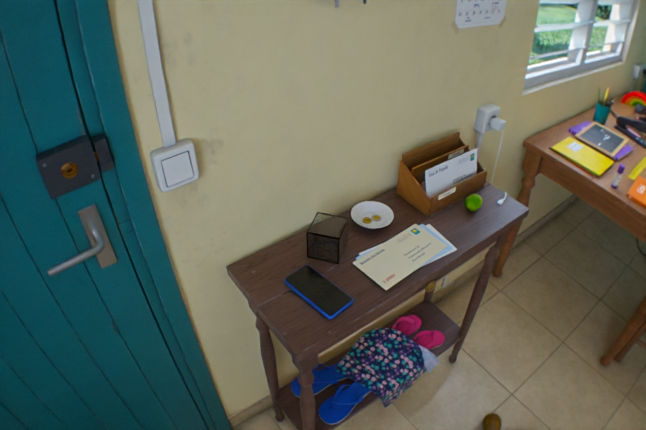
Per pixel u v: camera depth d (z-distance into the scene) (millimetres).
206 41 718
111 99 660
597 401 1551
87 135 673
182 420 1327
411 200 1199
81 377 965
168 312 1014
